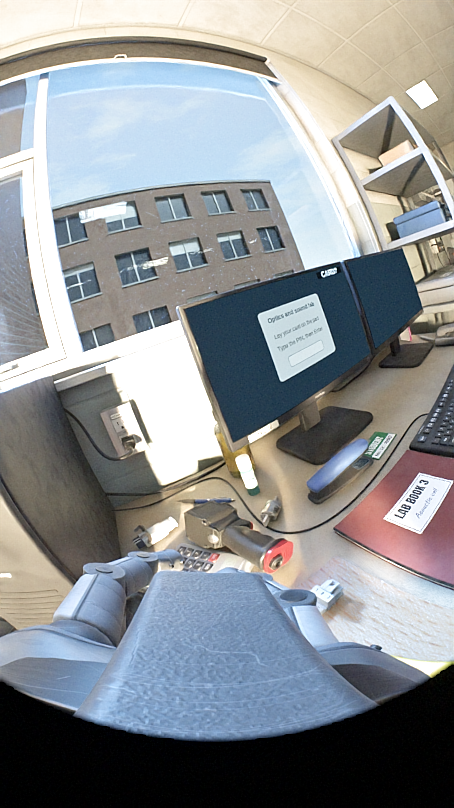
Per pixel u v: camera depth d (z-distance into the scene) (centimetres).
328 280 63.0
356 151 113.3
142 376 58.0
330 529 28.5
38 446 26.3
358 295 67.4
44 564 13.0
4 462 16.3
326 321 60.1
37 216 57.9
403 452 36.7
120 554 32.3
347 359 61.2
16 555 12.0
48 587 12.3
